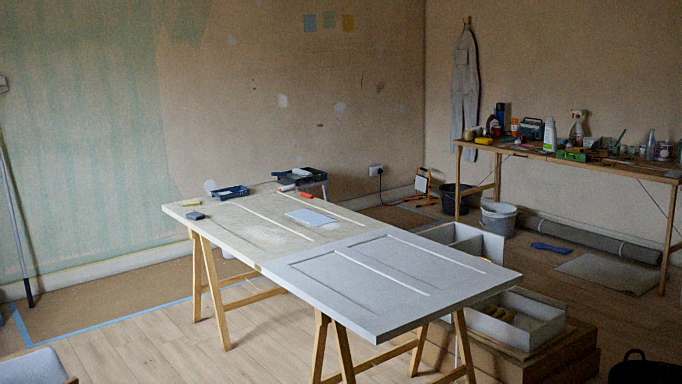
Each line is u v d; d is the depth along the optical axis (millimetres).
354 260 2567
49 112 3881
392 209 5594
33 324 3633
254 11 4587
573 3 4384
